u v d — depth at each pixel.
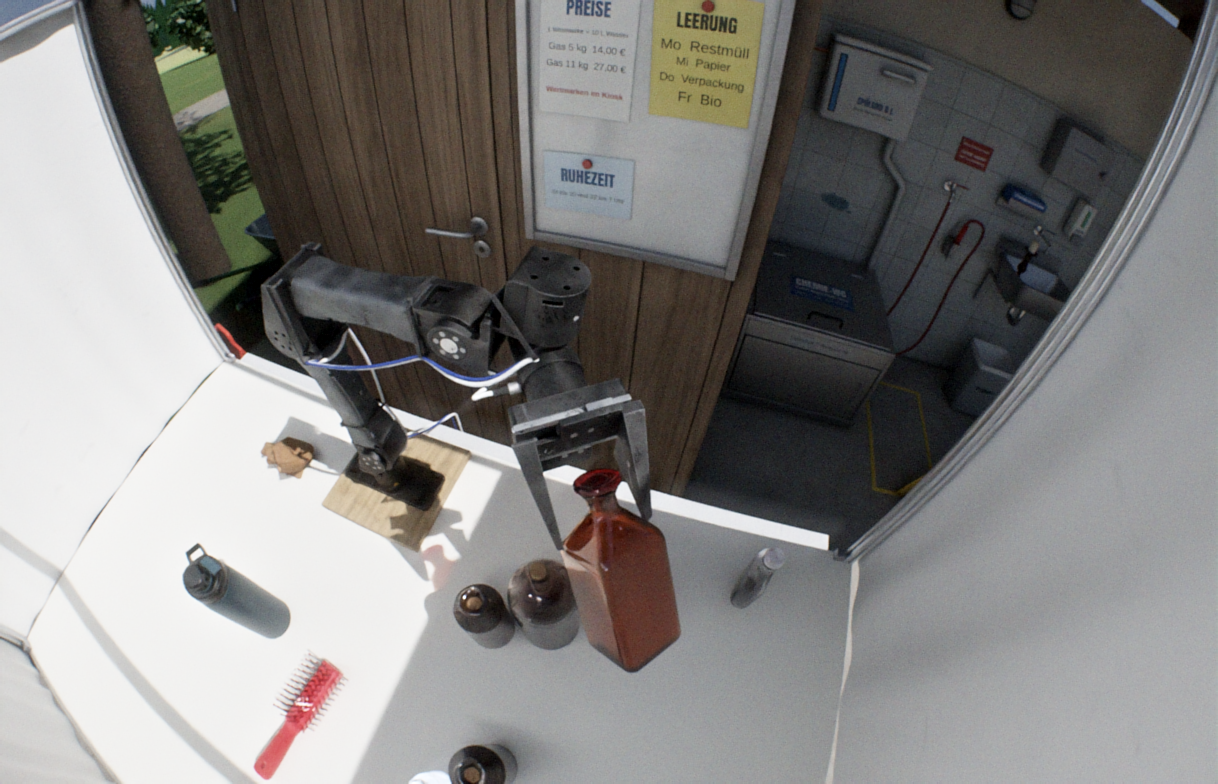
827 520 1.748
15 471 0.453
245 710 0.497
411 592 0.676
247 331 2.381
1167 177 0.181
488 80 0.859
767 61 0.680
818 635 0.645
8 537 0.423
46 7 0.263
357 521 0.733
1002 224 1.698
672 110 0.800
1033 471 0.352
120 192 0.596
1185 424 0.171
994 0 1.066
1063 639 0.233
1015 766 0.214
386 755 0.498
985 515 0.415
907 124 1.490
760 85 0.716
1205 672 0.090
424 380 1.744
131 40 1.385
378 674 0.580
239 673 0.535
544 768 0.511
